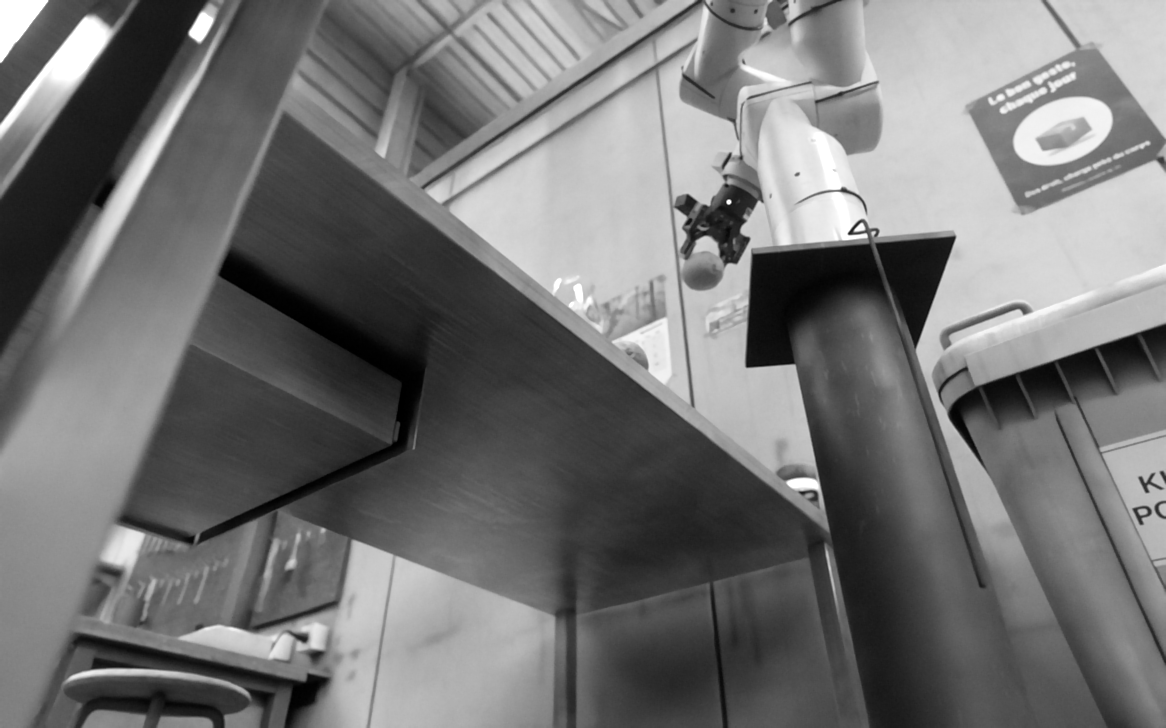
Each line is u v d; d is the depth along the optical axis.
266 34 0.381
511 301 0.895
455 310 0.907
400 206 0.772
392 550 1.508
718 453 1.201
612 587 1.697
